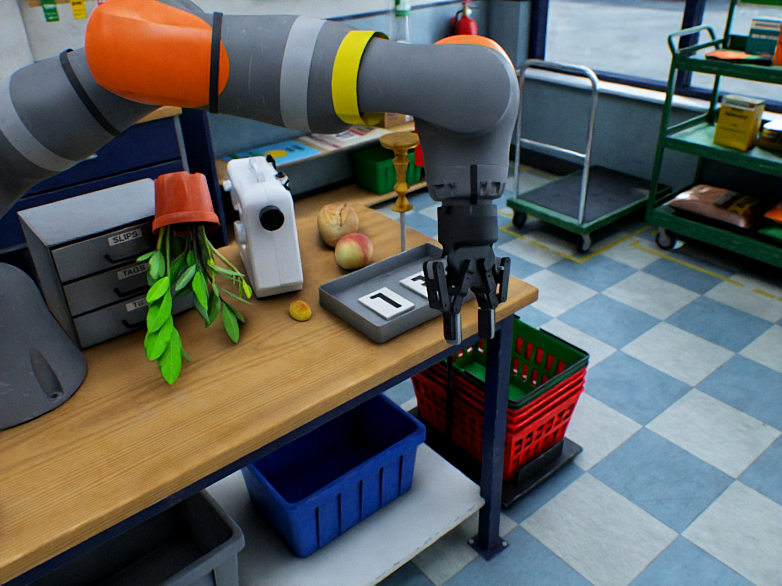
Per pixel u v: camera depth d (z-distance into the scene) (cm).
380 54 75.2
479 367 219.7
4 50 248.1
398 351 120.8
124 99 89.5
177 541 159.2
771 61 276.2
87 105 86.6
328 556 154.6
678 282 293.1
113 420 107.1
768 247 276.9
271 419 105.9
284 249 133.7
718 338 255.4
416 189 385.1
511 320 141.9
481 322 86.7
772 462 199.2
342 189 384.3
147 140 247.1
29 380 106.9
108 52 75.3
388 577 169.9
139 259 115.5
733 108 282.2
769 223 302.3
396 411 168.5
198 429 104.5
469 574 169.8
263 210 127.6
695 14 325.4
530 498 190.6
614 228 342.8
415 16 376.8
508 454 182.4
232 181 137.5
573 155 299.0
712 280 293.6
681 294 284.3
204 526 151.1
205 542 154.2
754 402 222.8
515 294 136.8
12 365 105.0
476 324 129.2
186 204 116.6
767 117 305.6
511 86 76.6
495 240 82.0
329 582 148.6
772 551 172.5
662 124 295.0
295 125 83.0
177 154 256.4
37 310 108.5
